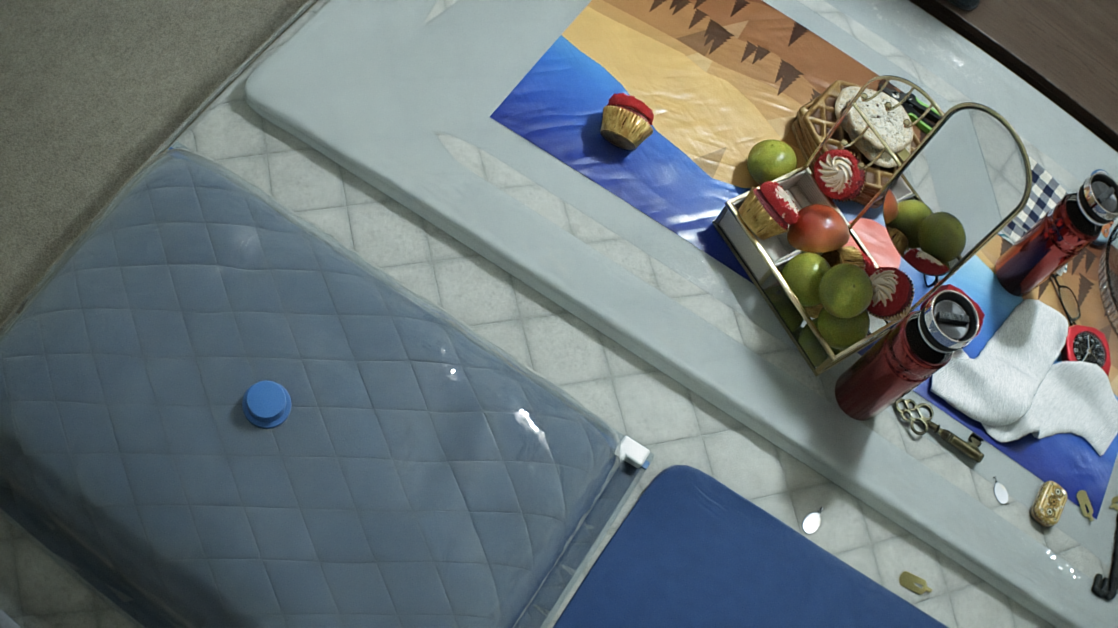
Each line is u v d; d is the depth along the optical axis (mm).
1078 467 1364
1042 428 1369
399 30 1438
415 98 1396
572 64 1465
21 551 1056
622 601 1171
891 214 1288
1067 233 1303
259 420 1002
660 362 1307
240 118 1333
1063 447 1372
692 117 1467
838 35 1602
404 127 1374
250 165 1308
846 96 1464
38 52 1914
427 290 1286
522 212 1355
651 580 1187
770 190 1312
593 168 1399
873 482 1296
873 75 1577
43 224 1773
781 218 1317
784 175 1383
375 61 1408
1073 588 1289
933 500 1302
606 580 1179
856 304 1256
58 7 1966
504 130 1401
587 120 1429
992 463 1342
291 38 1402
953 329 1125
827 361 1300
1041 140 1611
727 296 1364
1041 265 1374
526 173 1380
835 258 1338
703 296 1357
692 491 1231
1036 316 1444
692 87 1490
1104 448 1378
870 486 1293
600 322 1313
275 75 1370
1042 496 1313
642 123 1372
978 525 1300
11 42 1912
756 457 1280
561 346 1290
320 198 1308
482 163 1374
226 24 2021
